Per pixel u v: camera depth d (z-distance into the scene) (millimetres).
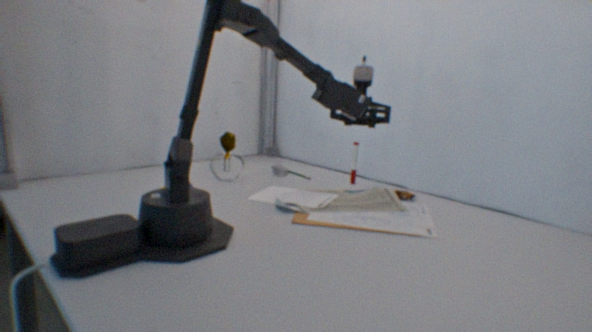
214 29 599
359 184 1149
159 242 621
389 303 507
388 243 710
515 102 907
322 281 556
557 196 853
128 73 1146
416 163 1099
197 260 601
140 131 1208
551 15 834
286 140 1509
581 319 495
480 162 972
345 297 516
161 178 1095
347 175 1263
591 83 787
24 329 1011
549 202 868
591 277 616
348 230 765
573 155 822
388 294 530
